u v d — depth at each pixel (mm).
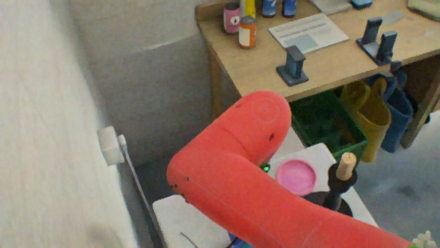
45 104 503
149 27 1569
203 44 1745
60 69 728
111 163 1050
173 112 2005
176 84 1867
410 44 1501
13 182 292
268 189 508
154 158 2232
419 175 2125
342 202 1104
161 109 1956
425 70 1932
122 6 1450
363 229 414
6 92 344
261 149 618
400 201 2030
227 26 1526
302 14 1631
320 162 1204
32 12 589
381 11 1642
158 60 1716
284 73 1392
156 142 2133
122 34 1544
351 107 2053
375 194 2064
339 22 1593
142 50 1642
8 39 400
